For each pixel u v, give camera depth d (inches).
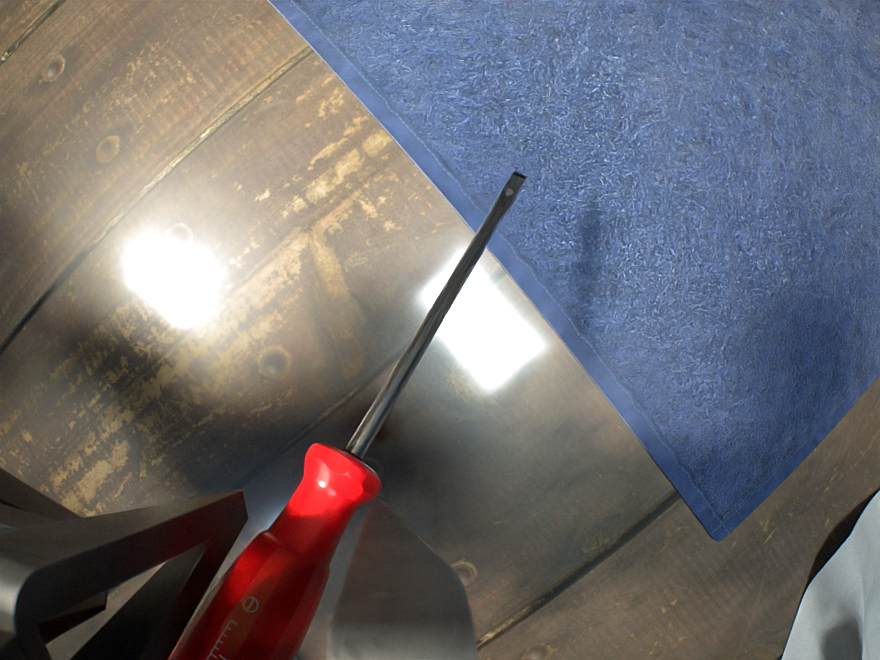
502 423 9.92
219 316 9.91
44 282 9.91
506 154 9.70
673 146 9.68
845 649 9.46
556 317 9.73
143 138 9.87
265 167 9.87
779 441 9.75
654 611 9.96
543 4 9.65
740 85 9.66
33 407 9.95
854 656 9.02
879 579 9.78
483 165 9.70
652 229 9.70
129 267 9.90
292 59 9.84
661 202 9.70
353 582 3.02
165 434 9.94
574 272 9.72
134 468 9.96
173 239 9.89
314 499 5.03
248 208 9.88
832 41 9.63
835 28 9.62
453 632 2.39
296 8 9.67
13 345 9.93
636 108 9.67
